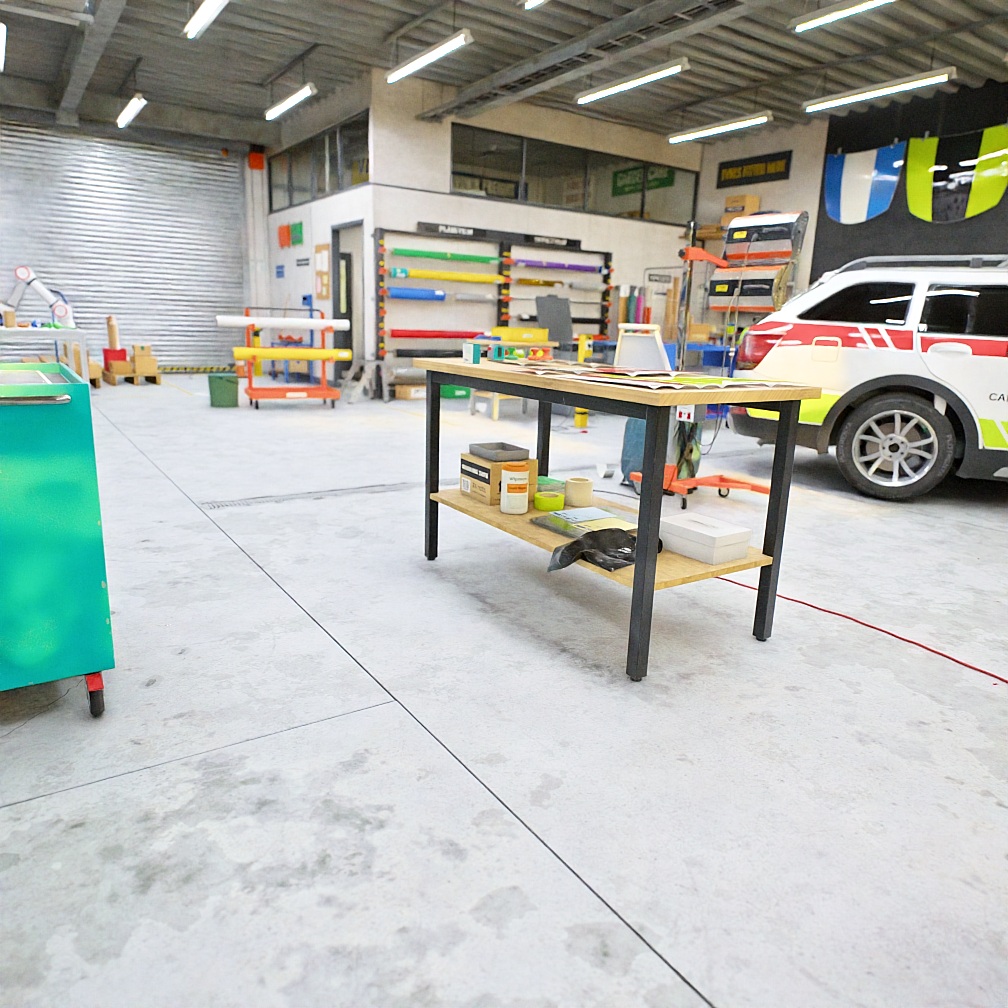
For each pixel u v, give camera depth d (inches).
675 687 85.90
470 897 53.64
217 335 474.90
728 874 56.84
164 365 461.66
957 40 278.48
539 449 135.55
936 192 344.62
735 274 161.58
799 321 190.55
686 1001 46.02
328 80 359.64
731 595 116.08
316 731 74.13
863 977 48.21
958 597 118.98
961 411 173.32
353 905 52.51
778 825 62.67
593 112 396.28
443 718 77.41
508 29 290.15
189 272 458.29
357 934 50.07
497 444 126.44
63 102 365.76
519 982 46.91
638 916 52.49
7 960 47.11
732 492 188.66
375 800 63.95
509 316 397.18
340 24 286.94
